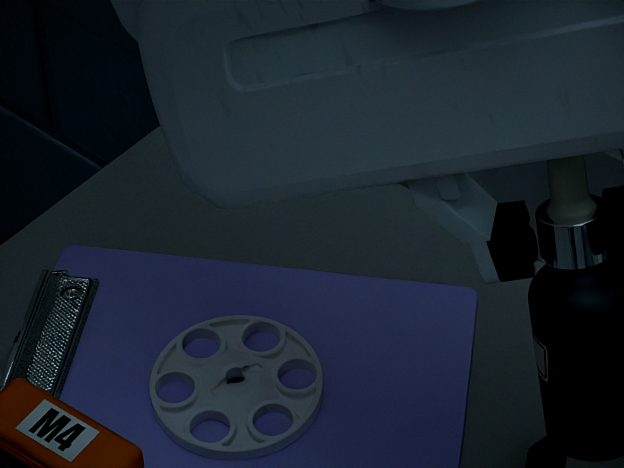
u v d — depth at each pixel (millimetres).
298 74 401
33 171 1249
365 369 782
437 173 409
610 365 443
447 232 854
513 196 819
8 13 1127
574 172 426
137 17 414
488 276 439
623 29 368
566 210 431
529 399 770
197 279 828
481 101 390
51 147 1203
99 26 1053
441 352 789
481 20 378
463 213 428
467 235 430
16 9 1116
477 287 824
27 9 1106
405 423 757
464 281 828
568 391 449
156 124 1078
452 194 421
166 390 774
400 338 796
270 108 407
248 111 409
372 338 796
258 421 759
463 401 766
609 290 436
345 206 870
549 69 380
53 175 1229
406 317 806
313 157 413
